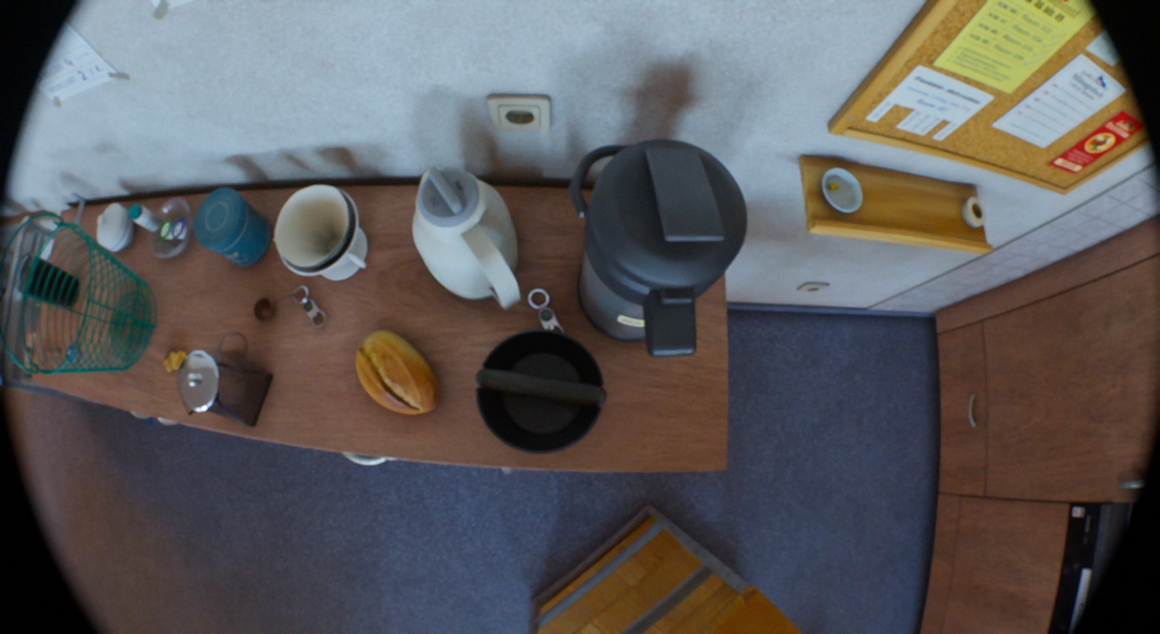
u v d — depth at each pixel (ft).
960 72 1.513
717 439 2.580
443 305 2.666
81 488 4.641
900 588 5.039
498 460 2.507
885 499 5.308
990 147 1.974
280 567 4.789
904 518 5.256
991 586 3.629
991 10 1.143
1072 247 3.029
